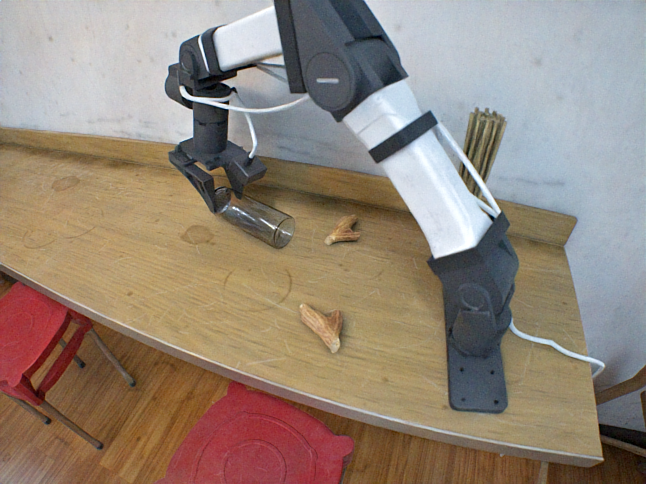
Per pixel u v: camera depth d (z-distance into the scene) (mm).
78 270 537
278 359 430
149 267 547
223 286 520
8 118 908
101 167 802
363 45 323
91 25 618
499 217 360
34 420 1000
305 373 416
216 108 512
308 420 651
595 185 516
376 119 330
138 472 921
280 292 512
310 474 572
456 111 530
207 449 600
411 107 338
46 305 837
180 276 533
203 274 537
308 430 637
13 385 651
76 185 742
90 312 482
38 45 690
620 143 458
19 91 814
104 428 1017
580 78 428
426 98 533
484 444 351
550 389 385
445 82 507
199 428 629
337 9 339
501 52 450
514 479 905
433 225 360
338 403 387
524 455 346
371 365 424
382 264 556
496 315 383
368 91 315
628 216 522
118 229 619
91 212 660
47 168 814
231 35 394
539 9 394
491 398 373
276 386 405
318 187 690
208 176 554
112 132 797
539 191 562
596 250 586
